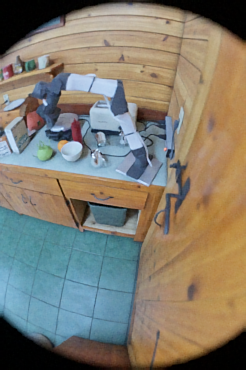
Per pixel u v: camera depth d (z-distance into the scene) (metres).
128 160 0.924
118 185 0.866
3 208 1.616
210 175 0.301
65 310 1.083
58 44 0.743
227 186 0.229
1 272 1.151
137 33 0.692
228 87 0.220
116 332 1.006
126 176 0.872
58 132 0.937
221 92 0.252
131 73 0.942
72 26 0.631
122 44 0.768
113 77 0.978
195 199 0.369
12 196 1.226
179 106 0.748
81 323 1.026
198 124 0.397
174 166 0.570
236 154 0.208
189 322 0.217
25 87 1.016
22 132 0.885
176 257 0.423
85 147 0.989
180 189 0.490
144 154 0.801
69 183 0.936
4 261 1.239
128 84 1.013
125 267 1.412
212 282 0.204
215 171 0.280
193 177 0.405
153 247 0.837
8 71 0.757
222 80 0.240
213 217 0.262
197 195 0.360
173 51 0.765
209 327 0.152
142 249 1.371
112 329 1.023
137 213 1.623
